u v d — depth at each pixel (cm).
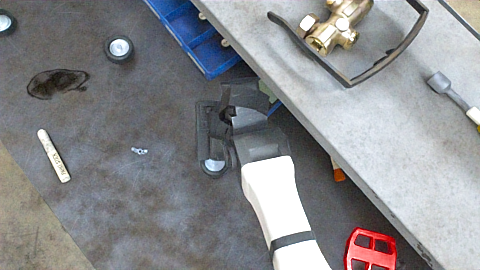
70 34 100.9
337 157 54.5
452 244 51.0
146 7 104.4
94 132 94.7
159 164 93.8
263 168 56.4
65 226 88.7
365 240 92.3
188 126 96.7
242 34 56.9
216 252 89.4
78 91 97.1
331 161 96.8
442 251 50.7
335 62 56.7
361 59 57.1
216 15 57.5
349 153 53.3
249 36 56.9
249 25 57.4
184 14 104.1
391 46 58.0
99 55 100.0
